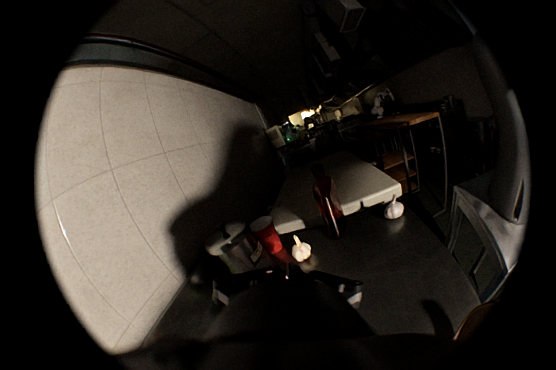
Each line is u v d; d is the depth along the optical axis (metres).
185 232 0.385
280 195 0.957
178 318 0.201
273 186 1.251
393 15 0.629
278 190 1.332
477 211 0.156
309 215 0.592
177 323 0.189
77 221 0.090
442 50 0.694
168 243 0.315
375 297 0.192
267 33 2.165
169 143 0.424
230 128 0.888
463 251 0.494
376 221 0.383
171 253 0.310
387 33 0.968
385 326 0.127
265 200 1.013
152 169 0.340
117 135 0.233
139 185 0.286
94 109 0.146
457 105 1.013
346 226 0.432
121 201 0.223
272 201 1.119
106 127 0.196
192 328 0.212
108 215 0.178
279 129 1.551
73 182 0.095
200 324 0.236
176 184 0.415
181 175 0.445
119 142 0.240
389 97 3.033
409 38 0.965
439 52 0.779
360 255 0.307
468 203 0.202
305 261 0.372
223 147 0.752
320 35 2.114
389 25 0.823
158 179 0.353
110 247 0.156
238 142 0.932
